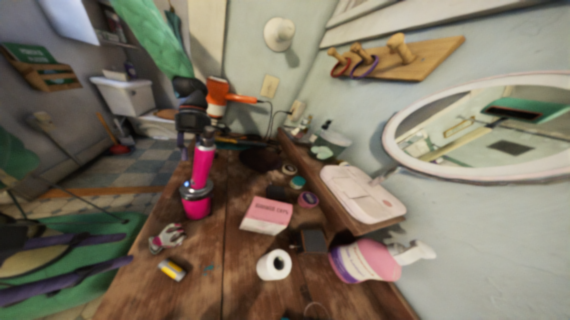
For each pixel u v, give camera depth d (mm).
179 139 320
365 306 248
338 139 307
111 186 979
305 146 425
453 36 209
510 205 162
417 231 232
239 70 548
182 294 199
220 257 250
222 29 435
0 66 632
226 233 288
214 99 526
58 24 789
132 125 1484
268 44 501
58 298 463
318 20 491
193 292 204
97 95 1117
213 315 190
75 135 989
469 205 188
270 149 699
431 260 214
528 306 147
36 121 747
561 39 147
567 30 145
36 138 785
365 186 263
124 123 1456
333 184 251
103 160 1150
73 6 757
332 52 361
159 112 1472
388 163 284
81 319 514
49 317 500
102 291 551
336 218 369
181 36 1358
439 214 212
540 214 147
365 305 249
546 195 145
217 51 473
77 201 841
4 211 710
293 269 266
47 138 834
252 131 805
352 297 254
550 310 137
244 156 535
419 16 253
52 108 839
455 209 198
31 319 464
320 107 513
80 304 518
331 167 294
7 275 449
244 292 219
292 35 417
